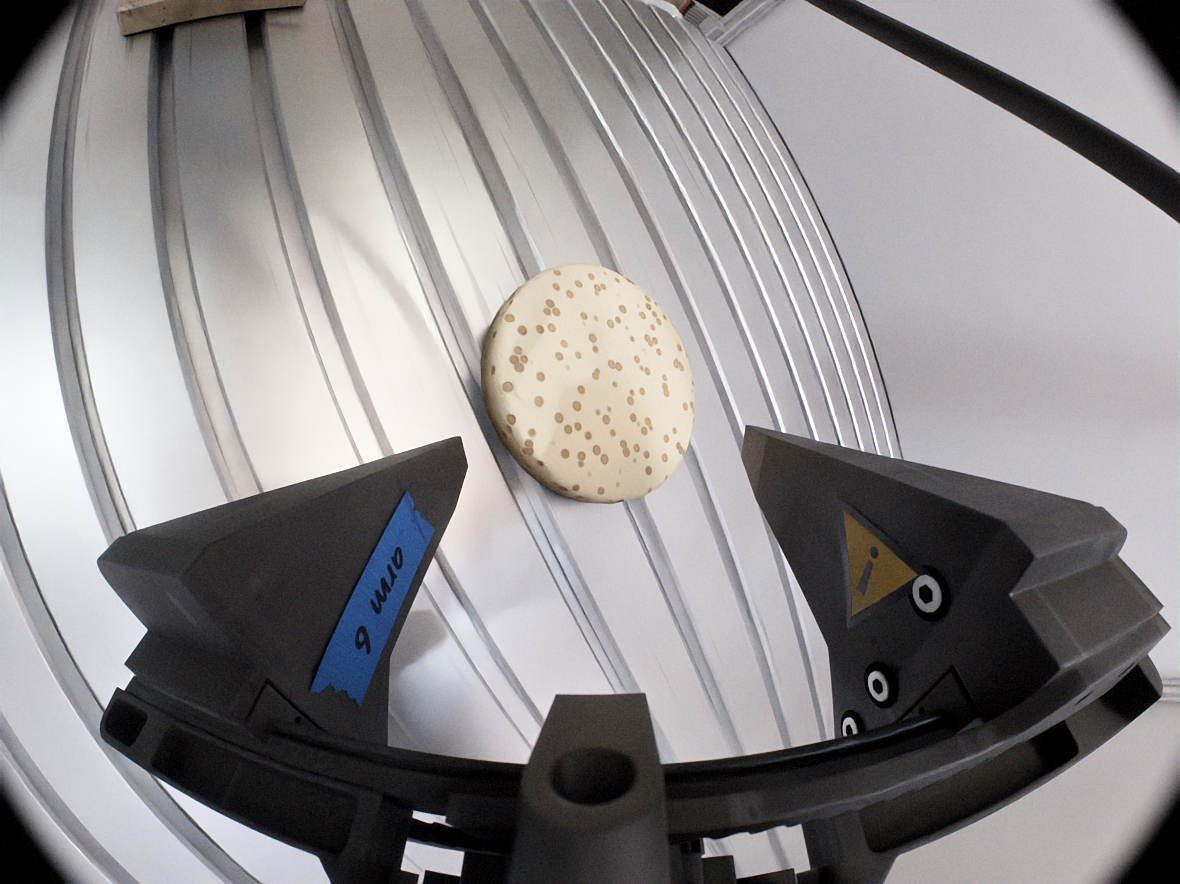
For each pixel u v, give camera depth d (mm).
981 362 284
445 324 142
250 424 93
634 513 175
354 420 121
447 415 127
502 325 121
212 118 84
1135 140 101
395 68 124
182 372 83
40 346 54
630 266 180
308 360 104
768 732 201
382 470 74
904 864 221
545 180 160
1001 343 263
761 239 257
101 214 64
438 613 117
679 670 168
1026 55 135
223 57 82
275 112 103
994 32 143
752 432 101
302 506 54
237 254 92
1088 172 145
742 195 261
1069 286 196
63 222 61
